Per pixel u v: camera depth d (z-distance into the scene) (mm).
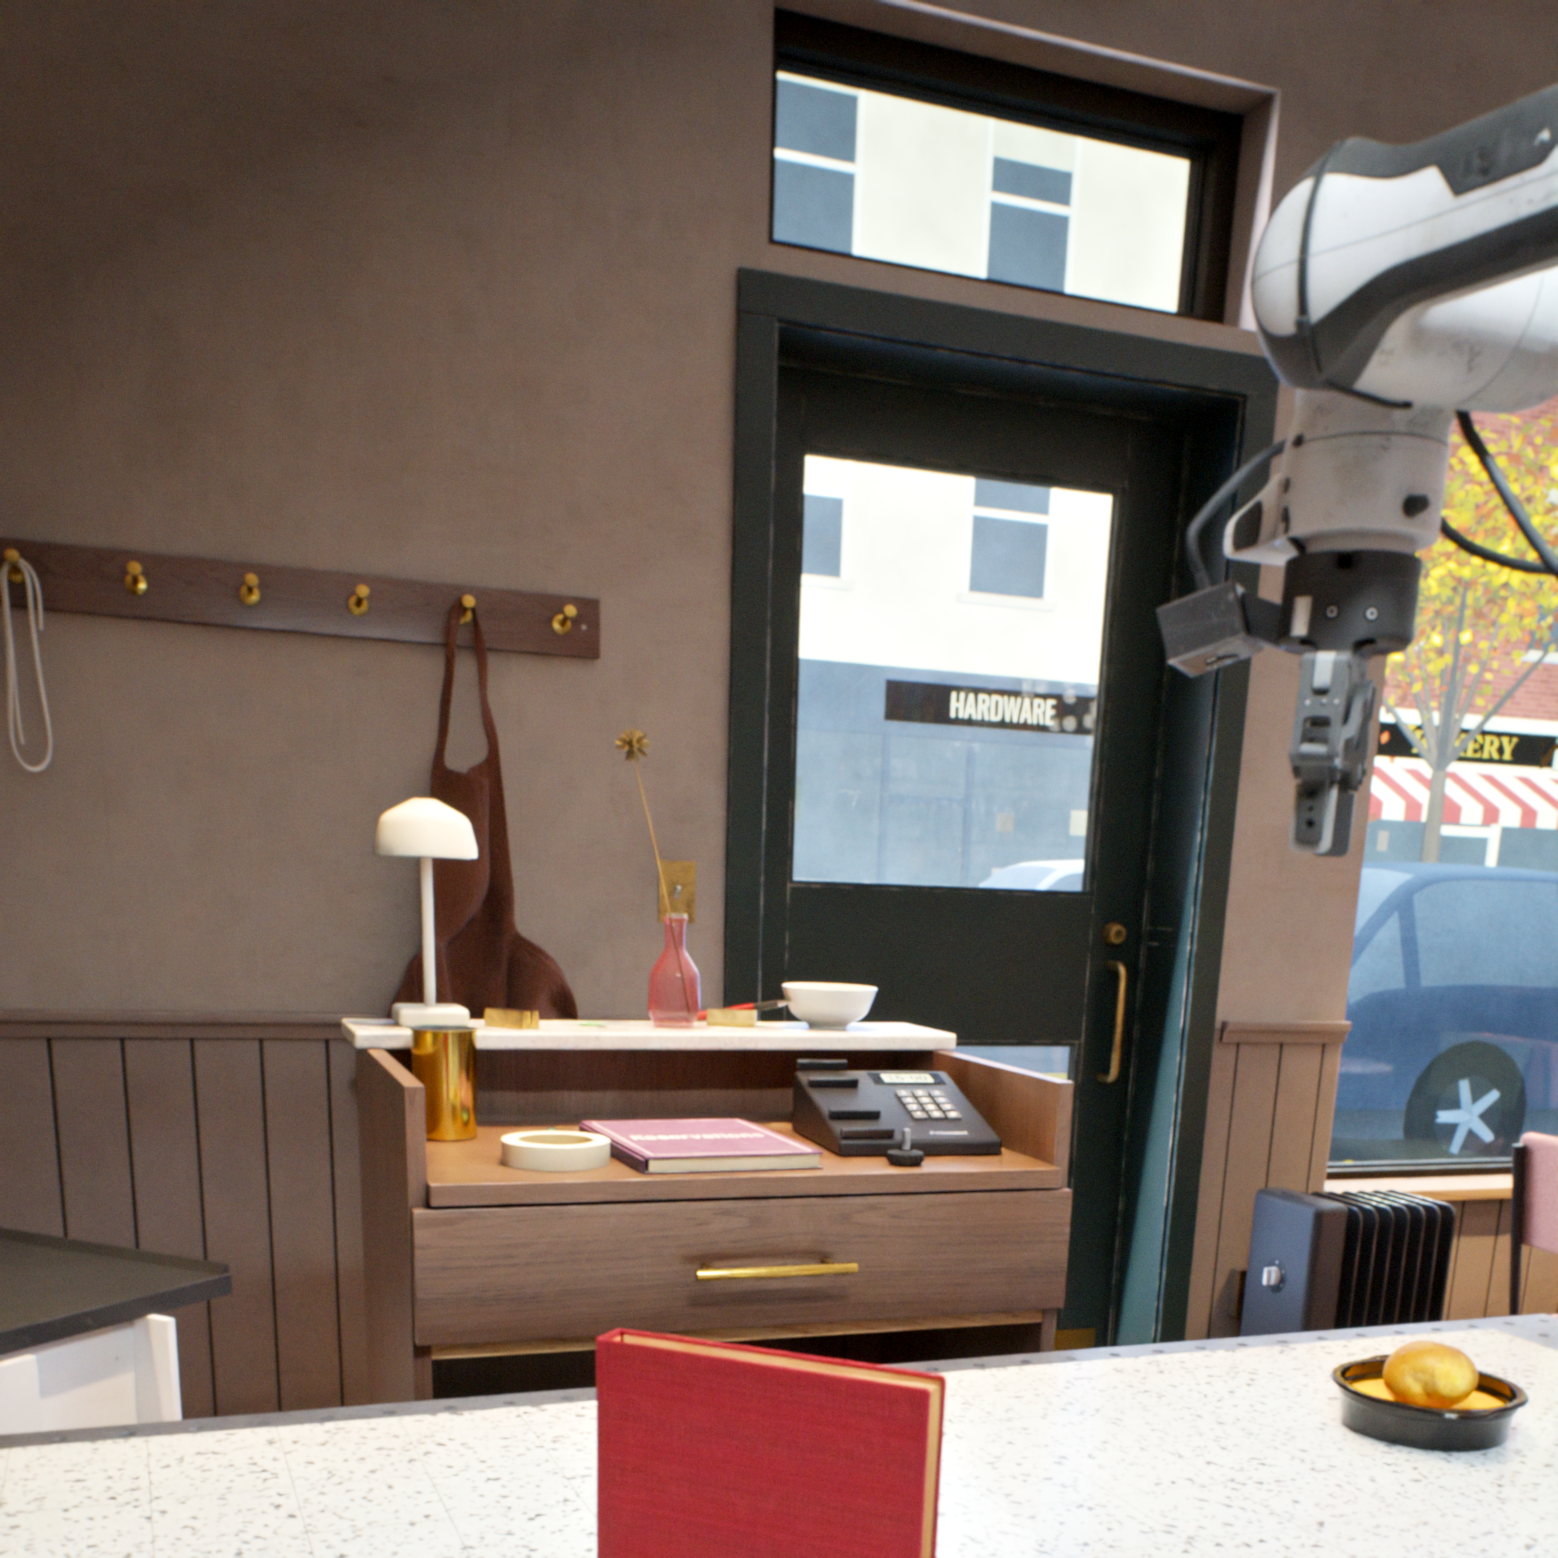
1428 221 745
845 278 3020
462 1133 1837
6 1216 2933
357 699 2915
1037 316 3158
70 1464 1285
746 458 3024
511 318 2848
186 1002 2944
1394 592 934
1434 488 923
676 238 2906
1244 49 3167
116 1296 2183
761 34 2872
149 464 2718
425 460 2857
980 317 3106
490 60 2743
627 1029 2005
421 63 2711
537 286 2849
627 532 3000
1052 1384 1595
